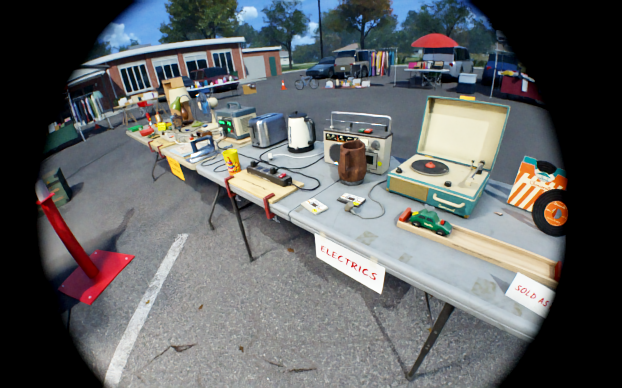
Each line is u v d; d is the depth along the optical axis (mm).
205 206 2493
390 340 1156
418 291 1384
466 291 547
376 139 1043
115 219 2449
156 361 1141
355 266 777
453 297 555
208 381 1054
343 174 1005
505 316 473
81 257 1590
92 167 4312
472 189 769
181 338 1256
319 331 1243
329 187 1064
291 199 1005
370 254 702
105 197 2982
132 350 1191
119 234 2193
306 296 1441
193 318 1366
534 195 728
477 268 601
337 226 819
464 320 1183
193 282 1611
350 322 1269
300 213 908
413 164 946
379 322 1249
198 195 2726
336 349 1151
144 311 1421
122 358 1145
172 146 1946
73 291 1558
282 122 1650
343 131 1138
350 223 827
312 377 1046
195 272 1691
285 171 1260
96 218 2514
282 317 1334
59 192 2896
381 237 750
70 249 1515
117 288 1597
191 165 1525
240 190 1142
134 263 1819
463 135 938
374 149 1073
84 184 3541
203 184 2972
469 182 746
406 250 691
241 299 1463
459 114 925
